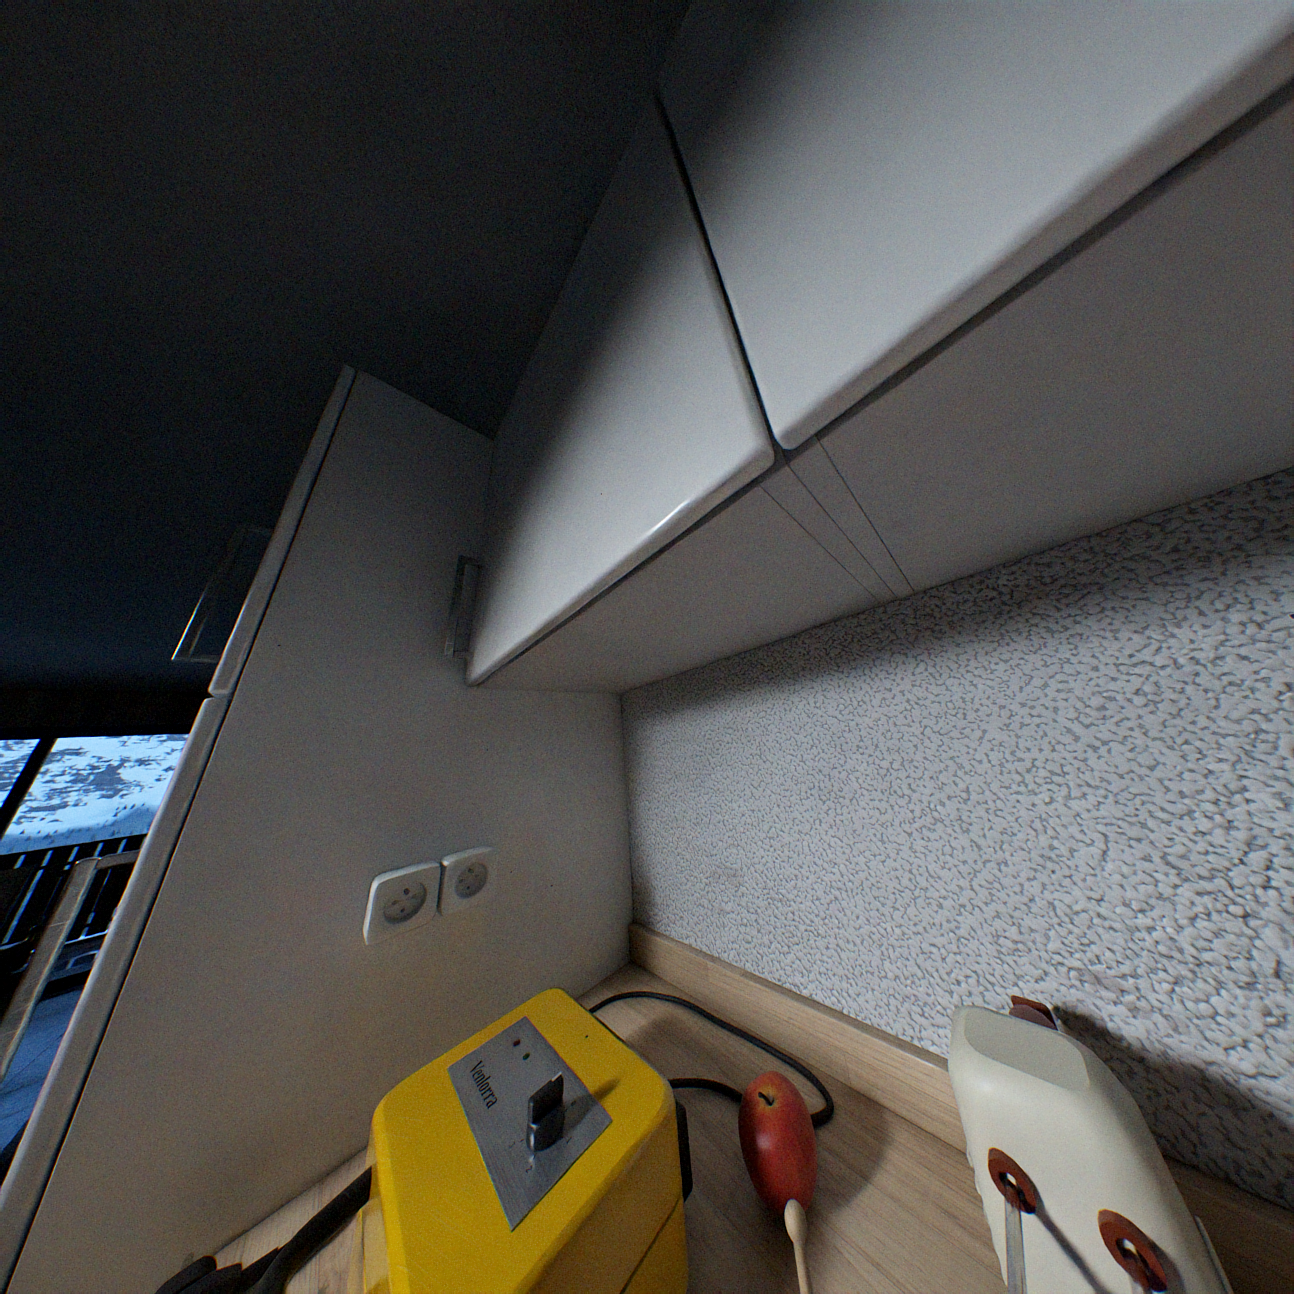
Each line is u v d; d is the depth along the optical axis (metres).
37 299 0.709
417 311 0.800
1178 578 0.254
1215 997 0.217
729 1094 0.335
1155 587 0.261
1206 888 0.225
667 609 0.332
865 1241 0.231
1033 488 0.216
